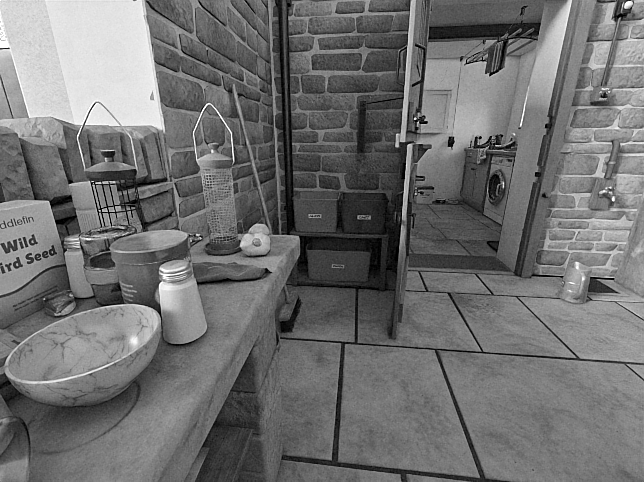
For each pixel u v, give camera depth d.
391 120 2.207
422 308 1.961
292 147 2.344
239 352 0.436
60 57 0.984
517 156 2.495
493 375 1.404
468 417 1.193
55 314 0.473
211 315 0.480
